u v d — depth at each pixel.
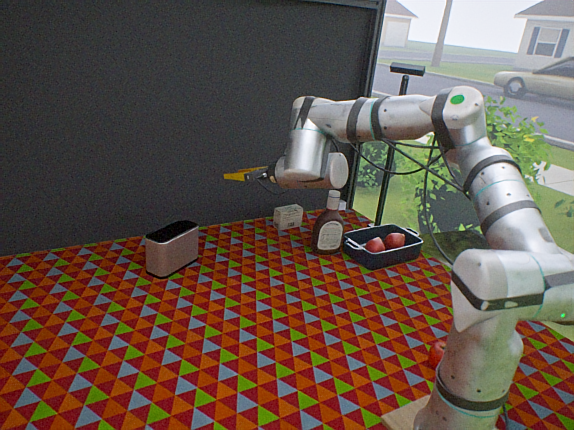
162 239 1.408
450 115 0.946
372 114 1.066
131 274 1.417
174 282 1.397
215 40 1.511
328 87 1.806
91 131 1.431
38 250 1.495
